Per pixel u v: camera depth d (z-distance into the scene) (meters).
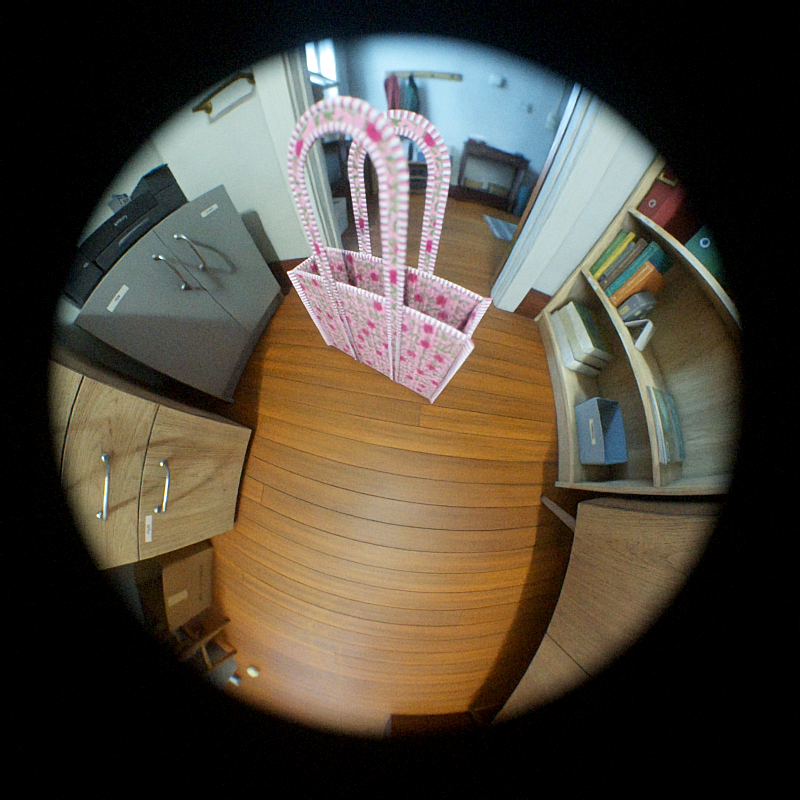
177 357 0.308
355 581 0.372
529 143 0.722
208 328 0.403
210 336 0.418
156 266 0.170
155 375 0.402
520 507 0.454
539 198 0.321
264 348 0.683
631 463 0.303
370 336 0.443
